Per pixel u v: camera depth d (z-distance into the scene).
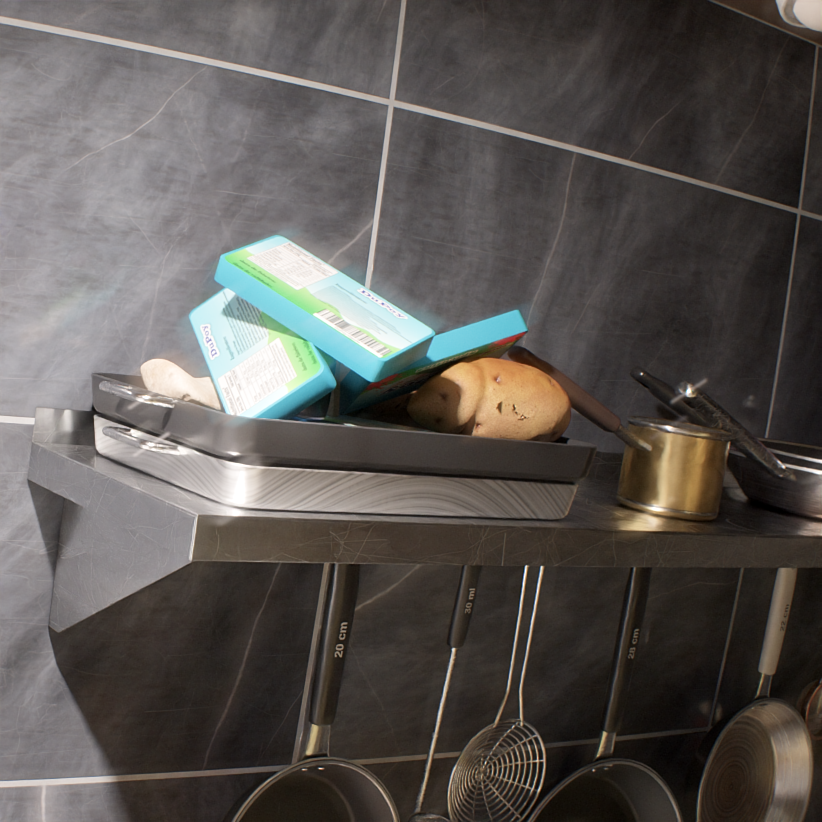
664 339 1.442
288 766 1.188
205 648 1.248
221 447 0.935
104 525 1.089
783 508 1.346
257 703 1.285
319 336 0.991
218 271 1.033
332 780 1.255
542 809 1.399
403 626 1.346
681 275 1.438
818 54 1.490
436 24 1.241
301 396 0.982
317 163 1.211
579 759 1.499
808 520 1.314
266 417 0.988
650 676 1.528
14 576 1.153
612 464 1.432
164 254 1.161
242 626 1.262
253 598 1.262
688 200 1.425
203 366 1.196
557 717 1.469
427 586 1.351
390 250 1.261
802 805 1.539
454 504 1.019
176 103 1.141
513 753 1.449
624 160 1.374
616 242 1.386
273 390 0.992
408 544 0.983
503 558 1.026
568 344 1.379
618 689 1.369
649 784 1.428
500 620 1.403
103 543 1.088
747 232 1.477
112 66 1.110
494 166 1.298
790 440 1.572
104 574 1.084
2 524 1.140
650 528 1.107
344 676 1.325
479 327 1.086
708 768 1.444
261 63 1.169
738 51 1.427
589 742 1.502
